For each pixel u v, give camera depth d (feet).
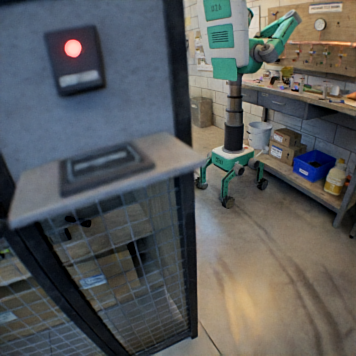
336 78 5.239
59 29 0.773
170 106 1.252
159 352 3.056
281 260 4.361
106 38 0.927
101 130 1.141
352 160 5.621
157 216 2.595
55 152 1.079
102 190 0.808
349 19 3.931
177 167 0.911
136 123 1.212
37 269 1.331
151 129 1.270
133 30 0.960
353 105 3.825
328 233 4.785
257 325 3.276
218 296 3.857
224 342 3.109
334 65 4.803
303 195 6.155
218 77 5.022
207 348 3.056
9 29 0.719
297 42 5.361
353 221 4.979
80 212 3.423
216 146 9.554
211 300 3.802
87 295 3.359
